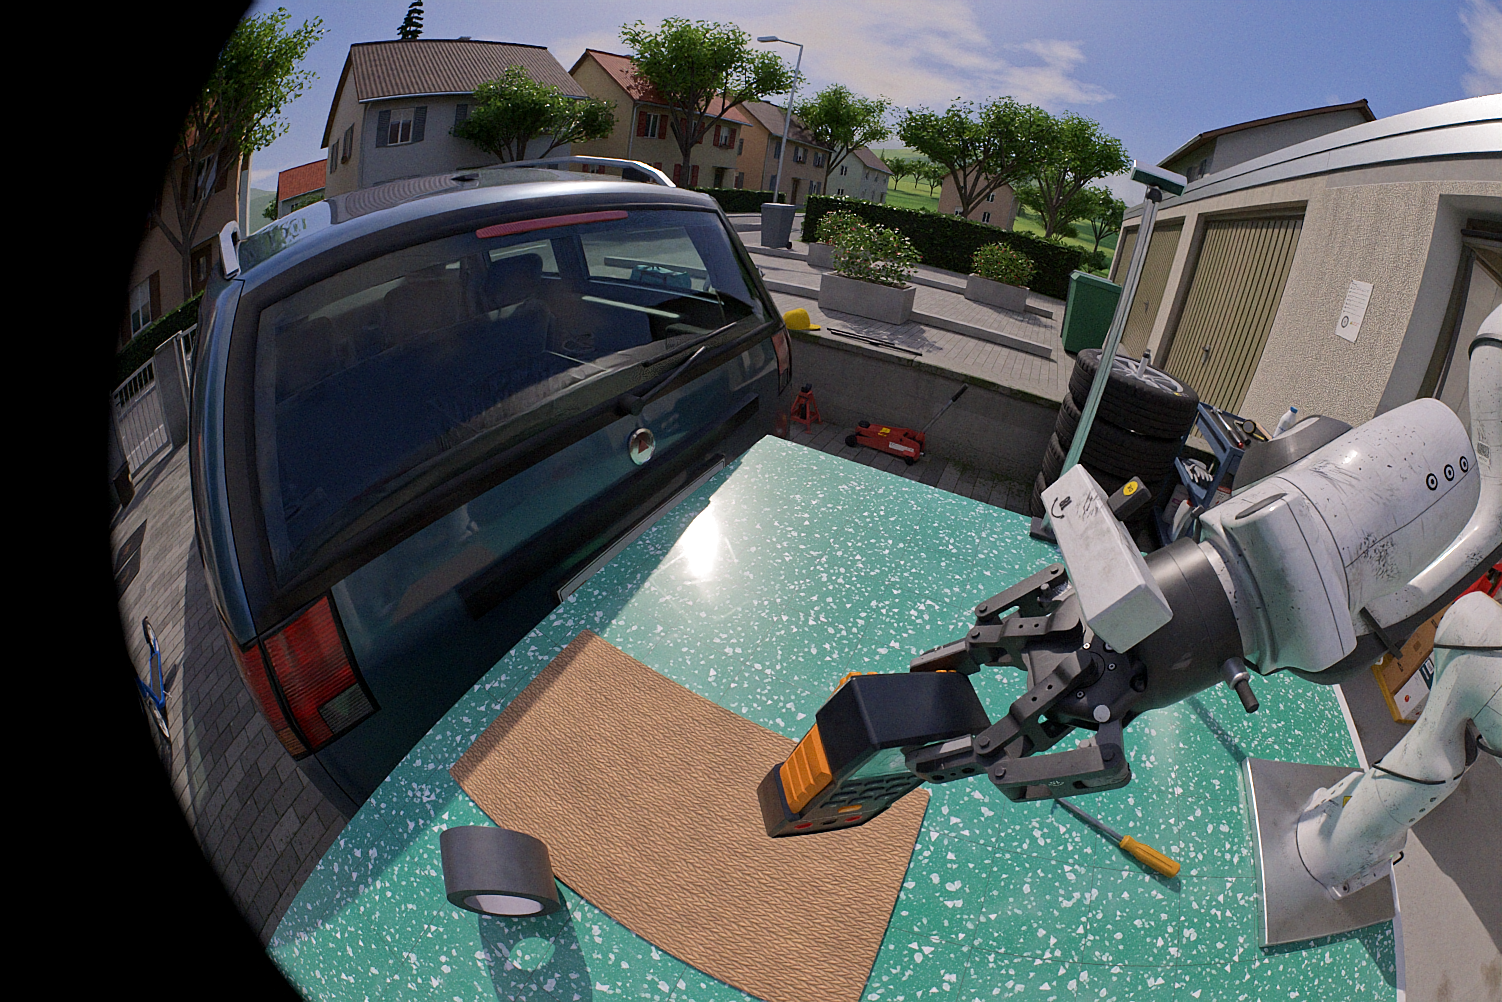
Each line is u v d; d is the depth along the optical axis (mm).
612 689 481
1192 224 4587
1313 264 2017
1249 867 378
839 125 38091
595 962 217
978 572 822
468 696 393
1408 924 539
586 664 497
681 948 261
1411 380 1289
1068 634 228
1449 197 882
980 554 867
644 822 360
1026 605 277
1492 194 620
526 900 229
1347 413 1607
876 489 987
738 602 661
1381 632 199
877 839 409
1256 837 407
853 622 676
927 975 288
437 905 174
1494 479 162
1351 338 1623
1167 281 5770
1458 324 1044
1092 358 2107
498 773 334
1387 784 300
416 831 225
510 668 452
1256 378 2617
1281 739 558
